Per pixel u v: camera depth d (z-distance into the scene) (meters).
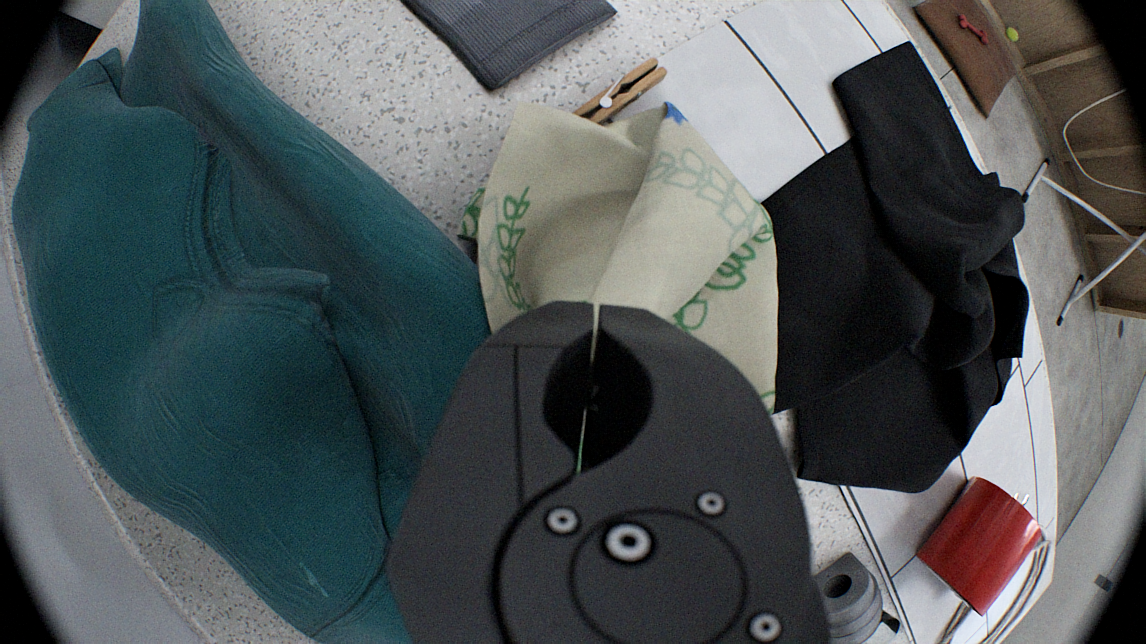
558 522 0.064
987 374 0.226
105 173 0.160
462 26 0.217
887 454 0.249
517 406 0.086
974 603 0.191
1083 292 1.066
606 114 0.221
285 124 0.187
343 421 0.210
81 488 0.168
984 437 0.266
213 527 0.184
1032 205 1.147
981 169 0.239
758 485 0.072
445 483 0.069
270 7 0.215
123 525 0.178
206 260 0.217
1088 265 1.177
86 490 0.172
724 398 0.093
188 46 0.172
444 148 0.234
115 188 0.168
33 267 0.132
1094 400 1.289
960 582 0.204
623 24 0.227
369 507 0.225
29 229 0.132
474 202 0.222
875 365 0.222
